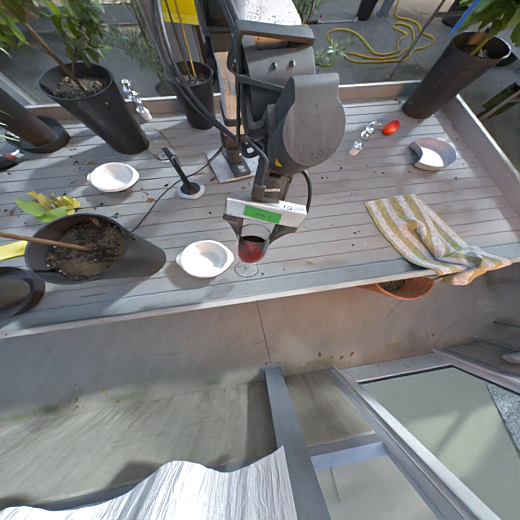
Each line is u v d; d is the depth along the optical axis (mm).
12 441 836
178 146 590
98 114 427
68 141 579
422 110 624
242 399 906
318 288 428
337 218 532
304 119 111
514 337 1137
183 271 474
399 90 668
